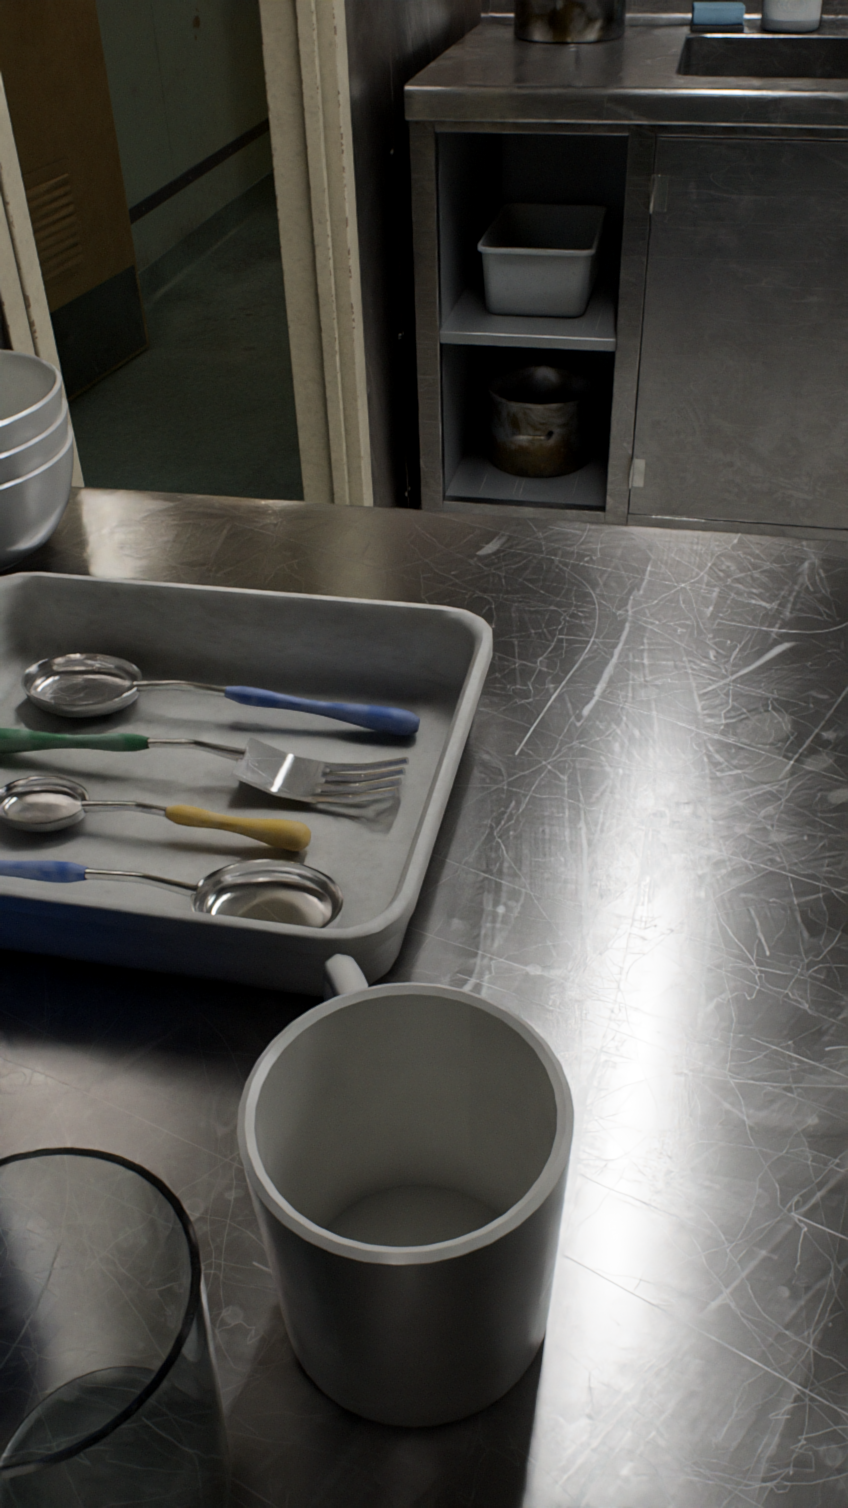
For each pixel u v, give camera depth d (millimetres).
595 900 474
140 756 551
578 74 1902
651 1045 419
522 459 2348
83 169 3074
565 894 477
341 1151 351
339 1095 338
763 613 635
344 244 1772
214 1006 438
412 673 578
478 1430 321
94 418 3130
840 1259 355
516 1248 277
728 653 607
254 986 439
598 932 461
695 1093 403
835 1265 354
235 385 3280
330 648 580
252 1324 345
